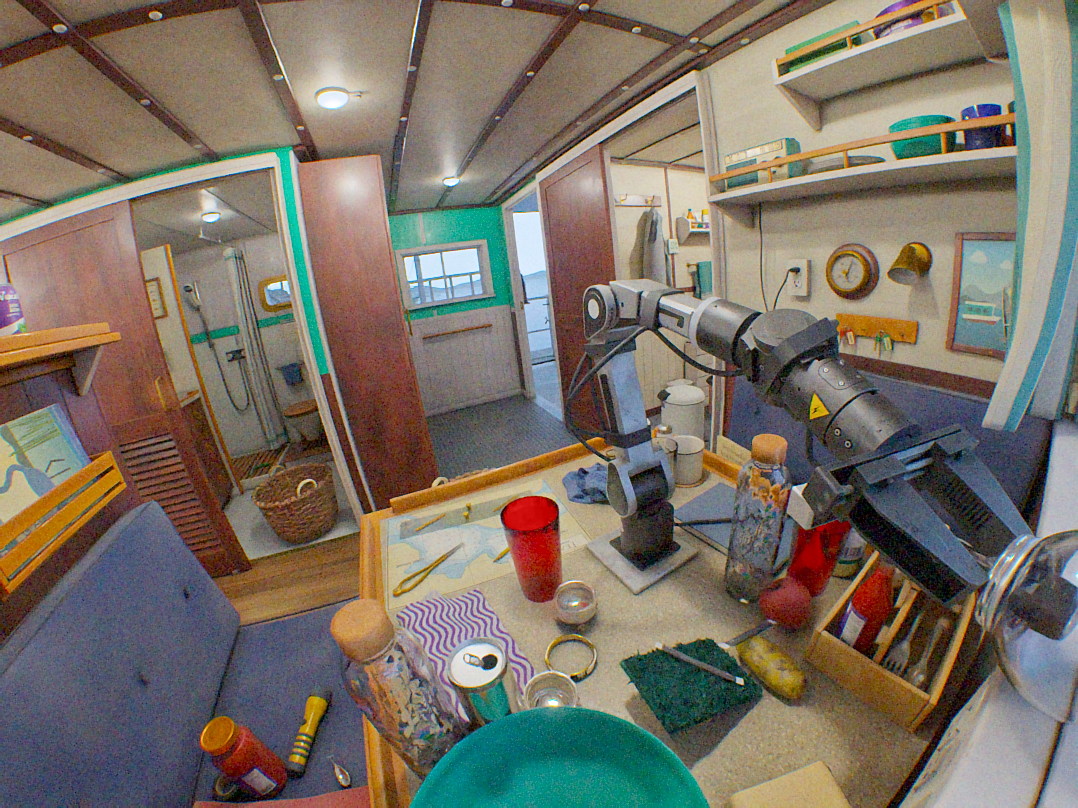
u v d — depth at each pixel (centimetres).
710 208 124.7
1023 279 29.1
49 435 39.8
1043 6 14.8
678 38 93.1
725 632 42.6
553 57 104.8
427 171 211.8
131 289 111.7
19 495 30.6
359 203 157.2
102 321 108.3
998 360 58.7
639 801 23.8
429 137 160.0
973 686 27.1
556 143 191.1
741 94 101.9
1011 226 49.9
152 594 49.3
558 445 272.3
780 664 33.6
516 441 287.3
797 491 24.1
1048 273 23.7
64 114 52.9
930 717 23.8
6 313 31.0
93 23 34.9
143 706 35.6
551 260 255.8
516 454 265.8
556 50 100.6
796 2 69.0
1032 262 25.0
